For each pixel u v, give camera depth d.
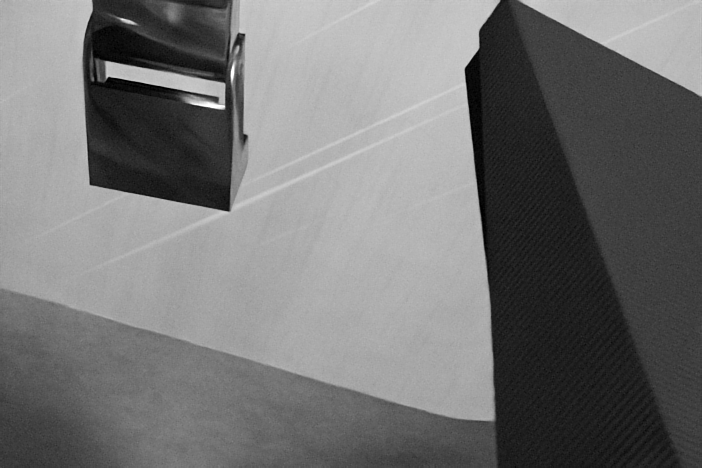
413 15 0.442
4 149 0.543
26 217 0.578
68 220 0.574
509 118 0.067
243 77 0.195
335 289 0.575
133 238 0.575
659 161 0.066
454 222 0.523
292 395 2.437
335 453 2.581
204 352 2.378
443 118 0.478
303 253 0.559
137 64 0.193
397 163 0.502
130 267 0.593
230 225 0.554
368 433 2.493
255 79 0.481
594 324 0.053
